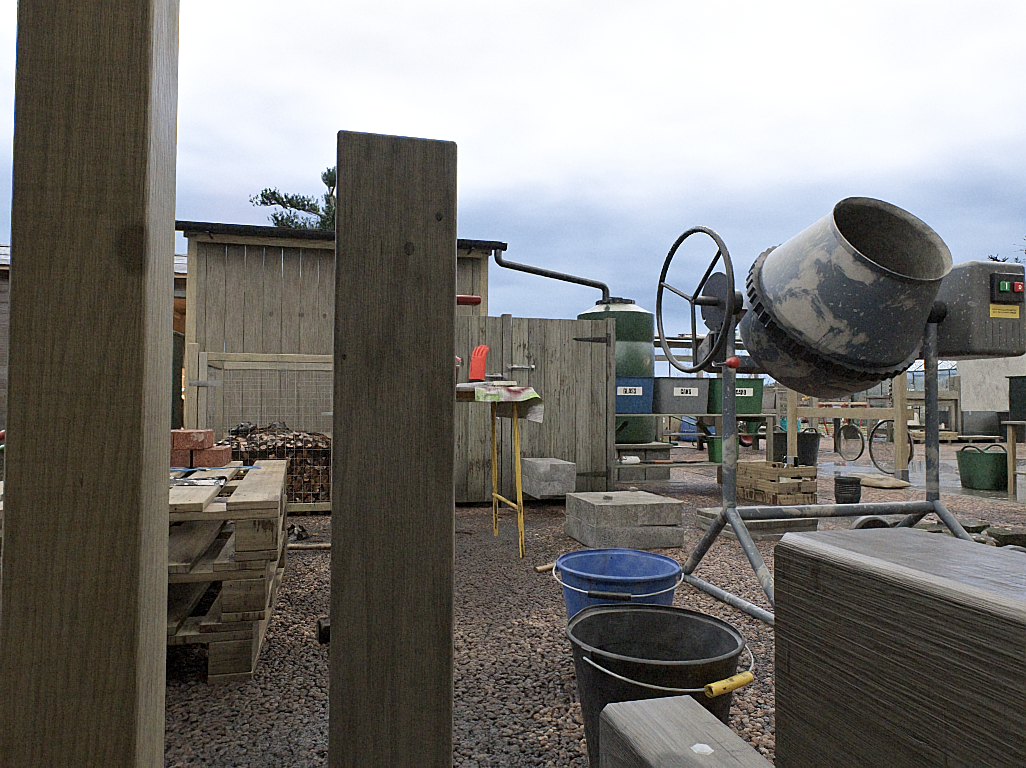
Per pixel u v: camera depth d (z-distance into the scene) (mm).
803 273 2194
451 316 507
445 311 506
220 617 1646
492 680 1619
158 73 523
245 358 3853
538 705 1483
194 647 1822
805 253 2206
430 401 501
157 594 541
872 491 5230
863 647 307
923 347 2566
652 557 1846
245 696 1523
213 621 1615
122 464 491
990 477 5347
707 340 2470
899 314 2100
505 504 4304
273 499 1651
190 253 5392
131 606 489
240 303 5474
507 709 1463
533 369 4364
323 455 4004
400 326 497
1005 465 5332
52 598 477
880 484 5394
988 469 5346
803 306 2191
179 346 5720
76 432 484
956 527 2366
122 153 497
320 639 1858
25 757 470
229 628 1608
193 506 1589
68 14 491
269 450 3931
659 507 3123
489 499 4279
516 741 1325
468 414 4263
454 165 511
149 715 522
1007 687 241
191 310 5381
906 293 2062
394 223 498
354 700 482
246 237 5457
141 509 496
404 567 493
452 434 505
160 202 534
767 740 1335
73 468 483
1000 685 244
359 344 490
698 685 1083
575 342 4450
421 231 503
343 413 486
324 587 2441
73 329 485
